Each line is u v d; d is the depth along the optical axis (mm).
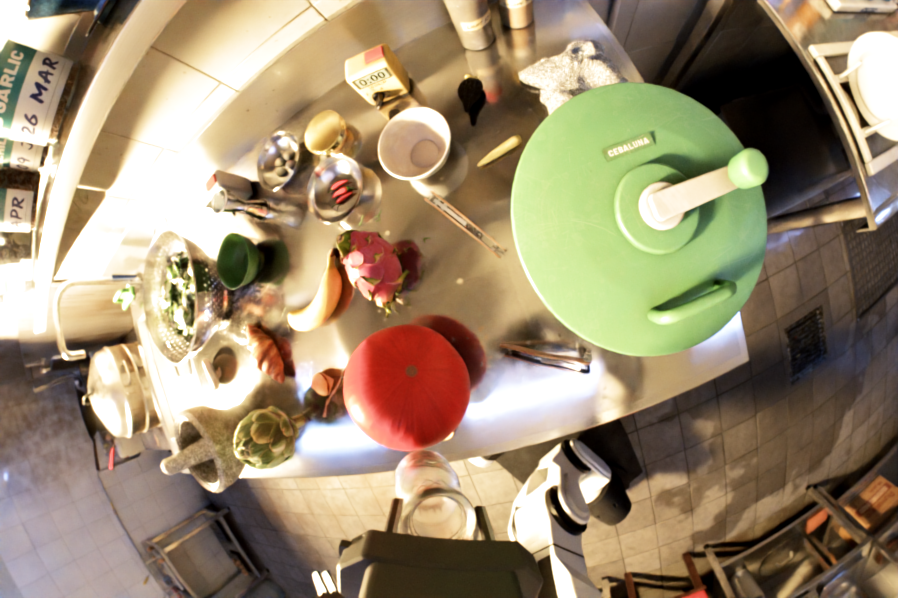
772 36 564
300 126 499
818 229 861
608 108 245
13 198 114
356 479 1474
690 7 474
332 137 440
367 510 1468
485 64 412
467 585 114
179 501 1685
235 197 447
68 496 758
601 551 1146
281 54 369
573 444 913
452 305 432
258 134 510
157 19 83
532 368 406
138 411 720
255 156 531
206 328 468
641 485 1109
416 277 445
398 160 429
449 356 360
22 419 643
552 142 260
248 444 366
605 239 246
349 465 487
